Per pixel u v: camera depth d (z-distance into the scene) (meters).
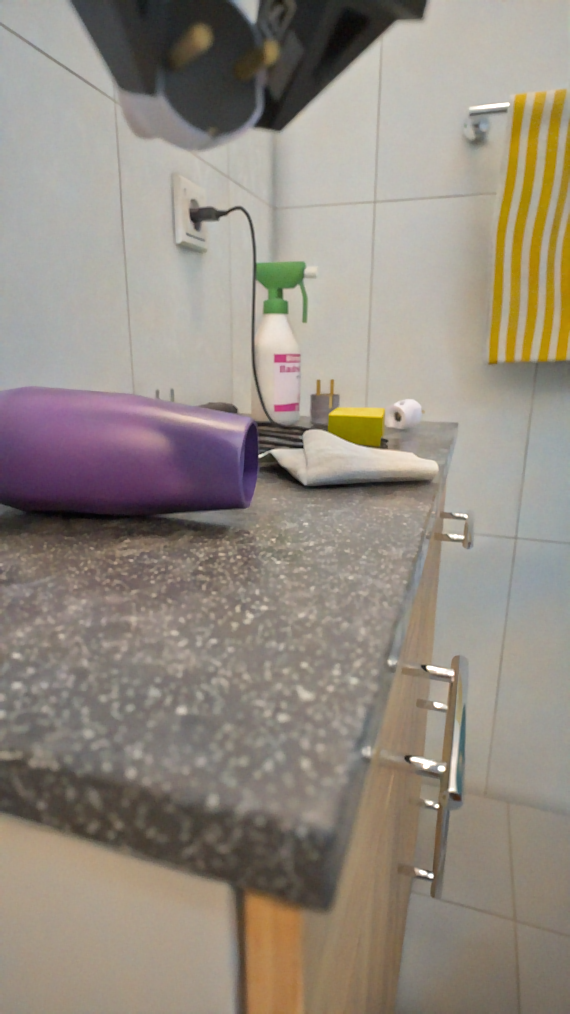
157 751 0.161
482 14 0.909
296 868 0.140
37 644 0.218
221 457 0.338
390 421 0.782
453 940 0.957
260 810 0.141
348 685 0.193
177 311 0.775
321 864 0.137
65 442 0.340
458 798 0.280
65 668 0.202
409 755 0.306
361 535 0.347
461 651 1.193
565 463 1.040
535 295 0.903
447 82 0.947
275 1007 0.169
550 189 0.863
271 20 0.182
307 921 0.162
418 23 0.938
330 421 0.665
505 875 1.075
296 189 1.061
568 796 1.202
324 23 0.169
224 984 0.171
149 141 0.678
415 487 0.467
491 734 1.220
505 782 1.239
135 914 0.175
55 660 0.207
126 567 0.294
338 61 0.181
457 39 0.928
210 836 0.146
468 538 0.652
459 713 0.340
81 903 0.182
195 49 0.157
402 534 0.349
